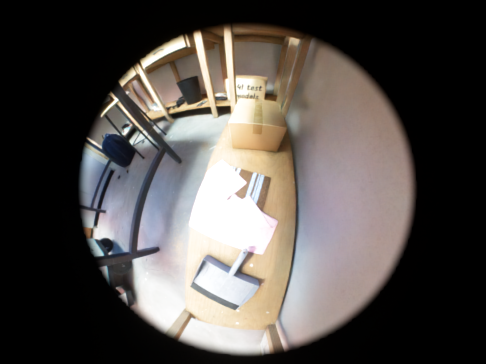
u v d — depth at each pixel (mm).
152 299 244
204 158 661
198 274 276
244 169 450
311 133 357
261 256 320
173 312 237
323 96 222
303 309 153
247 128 363
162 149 434
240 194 403
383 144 70
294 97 508
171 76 562
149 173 372
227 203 387
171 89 751
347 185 177
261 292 260
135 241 260
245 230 355
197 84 593
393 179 58
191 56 390
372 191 104
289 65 312
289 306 221
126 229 422
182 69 519
